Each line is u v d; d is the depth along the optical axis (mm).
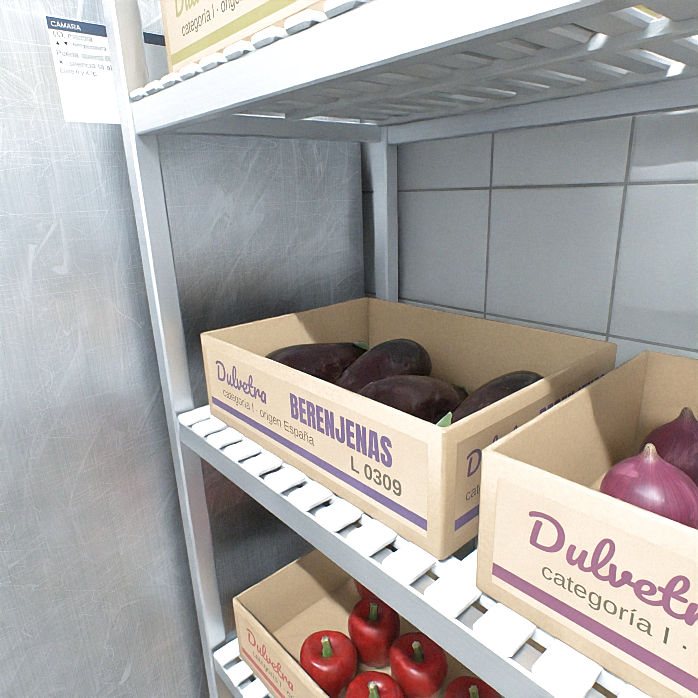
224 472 621
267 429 575
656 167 618
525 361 642
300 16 340
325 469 502
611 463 516
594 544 296
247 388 590
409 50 283
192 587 865
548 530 317
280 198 824
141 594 804
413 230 929
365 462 450
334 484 496
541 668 313
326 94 583
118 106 603
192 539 763
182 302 751
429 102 671
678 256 621
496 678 343
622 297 681
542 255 753
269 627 840
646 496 389
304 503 489
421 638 725
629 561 282
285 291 867
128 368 718
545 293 763
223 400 648
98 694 790
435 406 557
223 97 437
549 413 395
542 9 226
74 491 703
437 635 380
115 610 780
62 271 639
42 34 577
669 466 401
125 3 563
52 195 615
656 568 272
